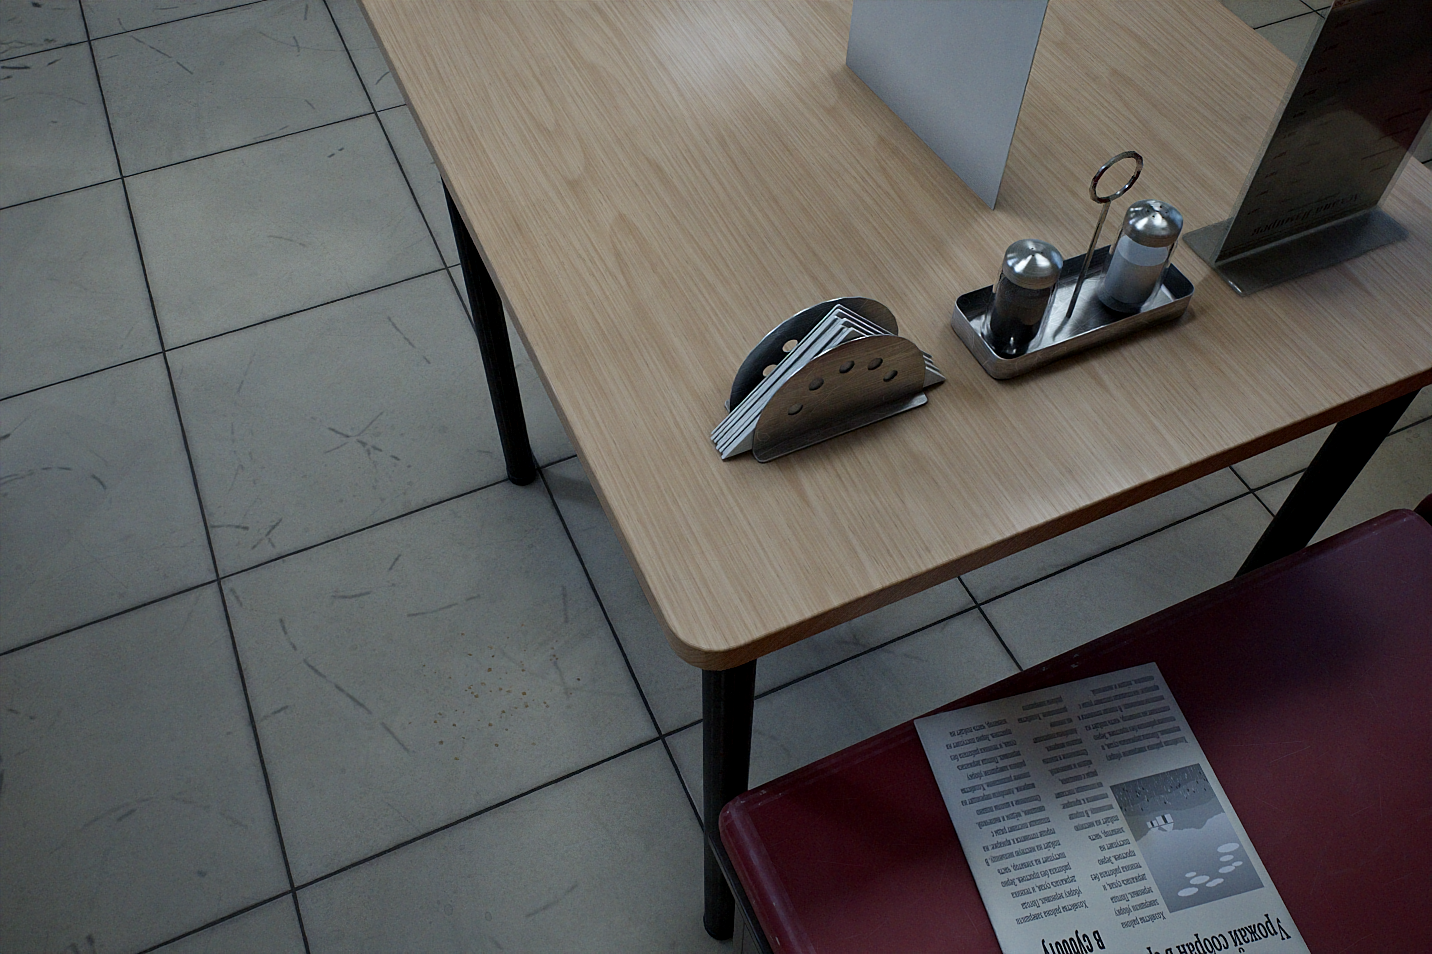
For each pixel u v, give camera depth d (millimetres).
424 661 1505
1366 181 857
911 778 914
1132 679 960
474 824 1379
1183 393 785
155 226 1990
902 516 726
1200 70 998
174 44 2301
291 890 1333
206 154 2103
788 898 860
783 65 1002
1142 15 1047
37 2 2387
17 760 1425
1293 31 2332
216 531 1623
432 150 948
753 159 928
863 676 1493
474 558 1597
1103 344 811
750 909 911
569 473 1683
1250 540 1616
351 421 1739
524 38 1025
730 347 809
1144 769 915
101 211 2013
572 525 1630
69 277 1917
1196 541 1615
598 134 946
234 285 1907
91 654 1510
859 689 1482
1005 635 1528
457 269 1930
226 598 1560
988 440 761
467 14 1046
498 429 1586
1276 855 879
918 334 817
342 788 1405
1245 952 834
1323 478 1038
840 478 743
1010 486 739
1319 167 817
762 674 1495
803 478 743
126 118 2164
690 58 1008
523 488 1667
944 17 858
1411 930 847
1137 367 799
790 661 1505
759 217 888
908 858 877
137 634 1528
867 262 859
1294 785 911
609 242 871
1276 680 964
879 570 703
